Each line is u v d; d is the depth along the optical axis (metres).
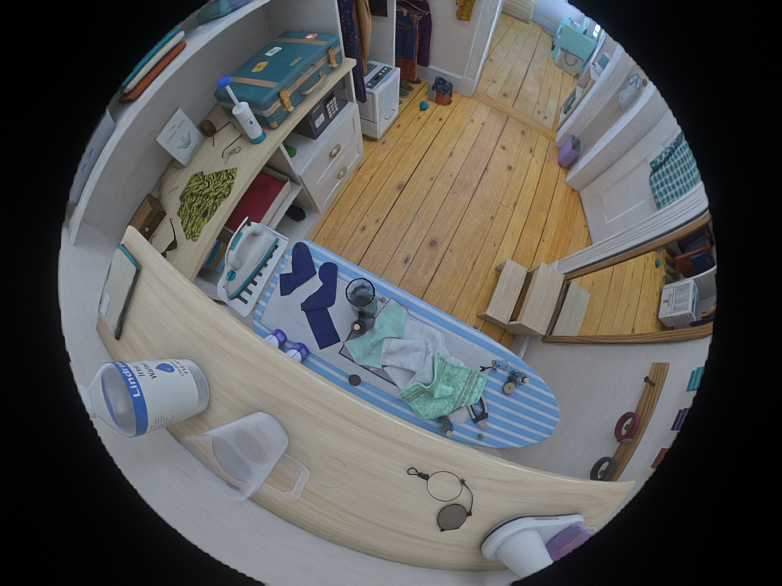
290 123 0.936
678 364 0.387
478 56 1.554
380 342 0.803
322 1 0.680
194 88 0.795
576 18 1.740
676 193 0.775
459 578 0.197
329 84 0.981
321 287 0.836
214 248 1.144
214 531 0.147
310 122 1.137
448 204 1.833
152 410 0.165
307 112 0.980
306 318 0.826
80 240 0.428
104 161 0.382
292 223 1.719
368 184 1.860
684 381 0.322
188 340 0.287
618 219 1.425
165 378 0.204
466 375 0.789
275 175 1.300
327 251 0.865
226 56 0.820
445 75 1.911
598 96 1.220
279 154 1.082
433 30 1.496
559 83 2.140
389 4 0.990
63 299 0.192
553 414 0.763
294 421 0.272
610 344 0.781
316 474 0.260
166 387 0.198
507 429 0.760
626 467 0.377
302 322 0.824
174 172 0.912
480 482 0.256
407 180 1.865
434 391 0.746
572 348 1.027
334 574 0.169
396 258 1.766
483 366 0.794
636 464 0.342
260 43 0.935
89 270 0.399
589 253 1.189
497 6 1.004
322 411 0.275
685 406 0.253
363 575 0.183
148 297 0.297
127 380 0.149
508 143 1.938
